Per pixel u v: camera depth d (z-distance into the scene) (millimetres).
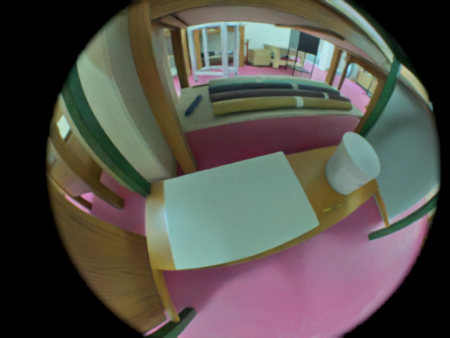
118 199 505
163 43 451
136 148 382
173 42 479
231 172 414
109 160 217
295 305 310
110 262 155
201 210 344
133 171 321
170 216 326
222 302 335
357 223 516
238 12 260
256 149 788
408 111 215
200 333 186
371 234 432
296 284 381
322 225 358
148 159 447
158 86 289
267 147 799
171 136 459
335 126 981
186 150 546
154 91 296
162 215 366
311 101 614
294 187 389
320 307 270
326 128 948
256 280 406
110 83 165
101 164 350
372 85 1916
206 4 127
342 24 156
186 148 547
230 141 819
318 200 409
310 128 928
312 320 221
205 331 203
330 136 895
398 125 328
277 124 928
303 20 238
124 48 149
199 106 635
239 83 693
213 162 730
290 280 397
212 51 1611
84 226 117
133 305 106
